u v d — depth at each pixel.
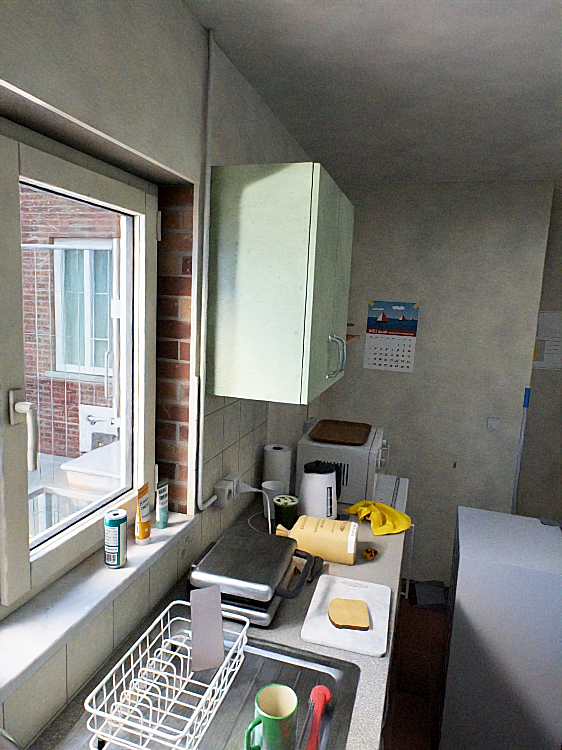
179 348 1.451
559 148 2.158
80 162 1.096
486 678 1.823
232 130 1.554
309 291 1.369
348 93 1.692
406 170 2.626
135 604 1.226
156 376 1.485
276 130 1.953
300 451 2.221
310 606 1.351
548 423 3.653
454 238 2.855
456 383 2.951
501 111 1.785
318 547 1.602
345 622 1.272
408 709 2.161
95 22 0.924
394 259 2.967
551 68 1.452
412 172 2.660
